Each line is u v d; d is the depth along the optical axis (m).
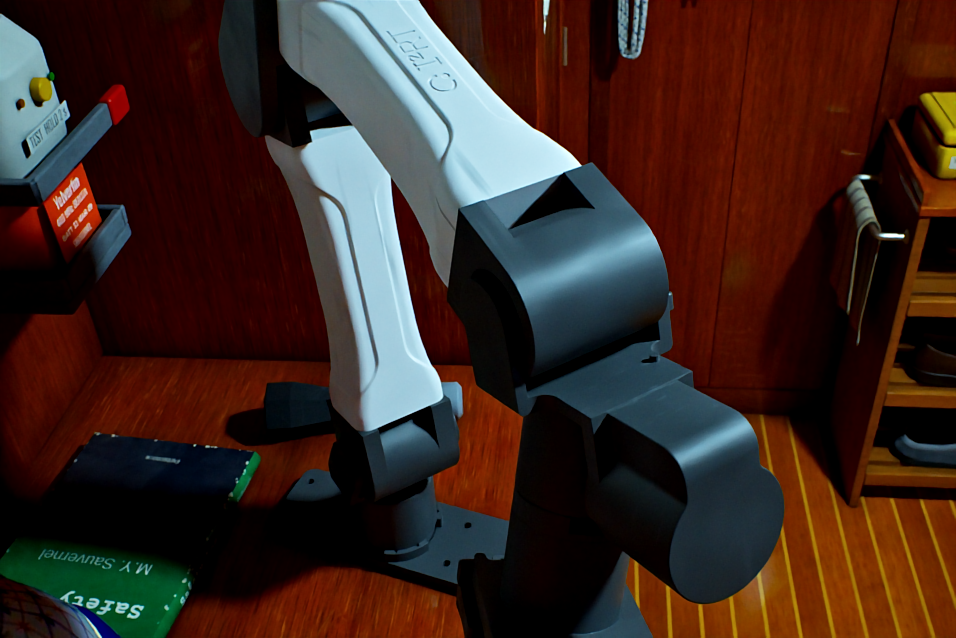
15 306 0.718
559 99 1.304
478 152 0.422
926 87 1.733
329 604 0.737
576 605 0.440
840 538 1.916
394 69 0.453
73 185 0.731
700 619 1.786
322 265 0.626
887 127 1.767
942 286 1.740
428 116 0.436
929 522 1.936
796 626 1.764
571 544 0.432
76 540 0.778
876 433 2.031
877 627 1.753
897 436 1.963
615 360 0.420
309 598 0.742
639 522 0.373
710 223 1.938
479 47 0.769
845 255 1.780
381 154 0.476
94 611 0.723
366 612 0.729
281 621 0.727
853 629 1.753
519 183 0.413
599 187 0.416
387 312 0.632
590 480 0.399
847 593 1.814
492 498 0.813
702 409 0.376
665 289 0.408
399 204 0.861
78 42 0.802
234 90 0.581
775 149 1.832
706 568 0.373
